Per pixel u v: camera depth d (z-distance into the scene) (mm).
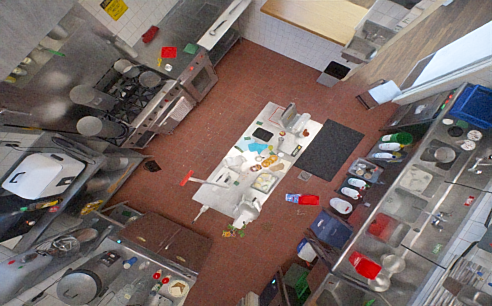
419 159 1697
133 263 1535
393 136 2332
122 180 2324
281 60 2713
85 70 1525
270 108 1714
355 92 2666
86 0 1276
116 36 1472
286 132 1693
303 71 2697
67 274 1317
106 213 2522
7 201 1432
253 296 2352
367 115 2635
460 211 1480
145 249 1706
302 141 1685
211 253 2470
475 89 1653
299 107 2649
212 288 2430
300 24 1805
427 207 1658
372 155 2368
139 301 1565
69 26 1168
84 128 1716
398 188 1722
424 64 2473
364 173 2557
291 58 2716
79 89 1484
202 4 1855
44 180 1404
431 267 1396
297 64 2707
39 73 1154
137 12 1617
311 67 2702
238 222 1372
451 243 1410
